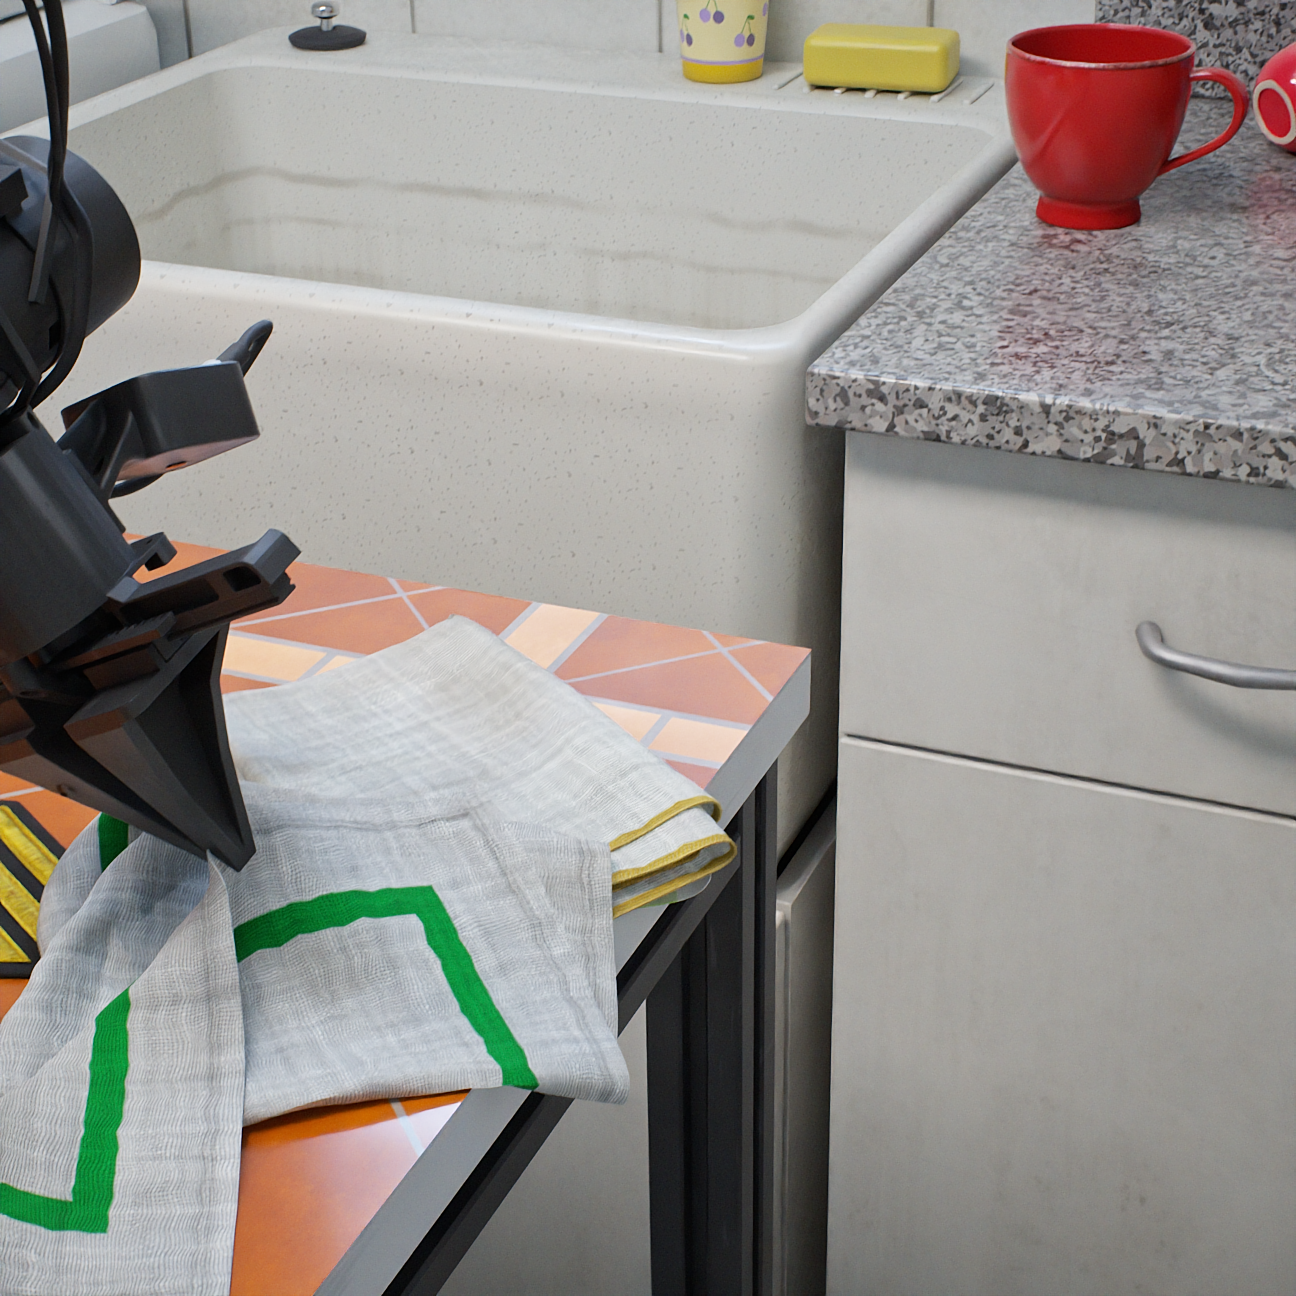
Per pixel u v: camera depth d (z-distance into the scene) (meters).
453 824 0.773
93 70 1.650
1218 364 1.086
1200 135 1.447
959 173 1.382
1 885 0.794
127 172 1.610
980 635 1.143
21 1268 0.621
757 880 0.973
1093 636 1.119
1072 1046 1.222
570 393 1.161
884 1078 1.280
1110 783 1.155
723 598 1.185
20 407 0.683
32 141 0.705
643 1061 1.356
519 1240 1.459
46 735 0.696
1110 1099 1.227
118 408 0.723
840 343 1.121
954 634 1.148
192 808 0.706
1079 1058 1.224
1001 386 1.066
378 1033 0.712
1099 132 1.231
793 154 1.566
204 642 0.689
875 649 1.169
